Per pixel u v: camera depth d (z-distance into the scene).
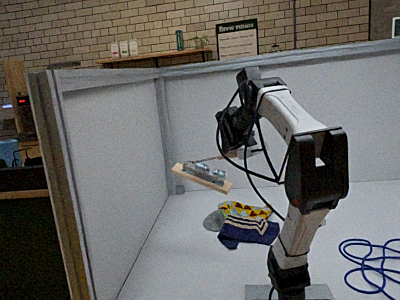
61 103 0.630
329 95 1.463
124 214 1.020
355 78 1.433
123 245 0.996
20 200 2.007
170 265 1.041
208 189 1.640
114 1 4.193
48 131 0.623
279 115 0.633
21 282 2.150
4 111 4.588
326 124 1.493
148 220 1.266
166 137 1.567
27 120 4.342
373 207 1.268
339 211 1.268
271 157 1.560
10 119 4.775
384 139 1.474
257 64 1.434
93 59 4.403
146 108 1.347
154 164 1.407
